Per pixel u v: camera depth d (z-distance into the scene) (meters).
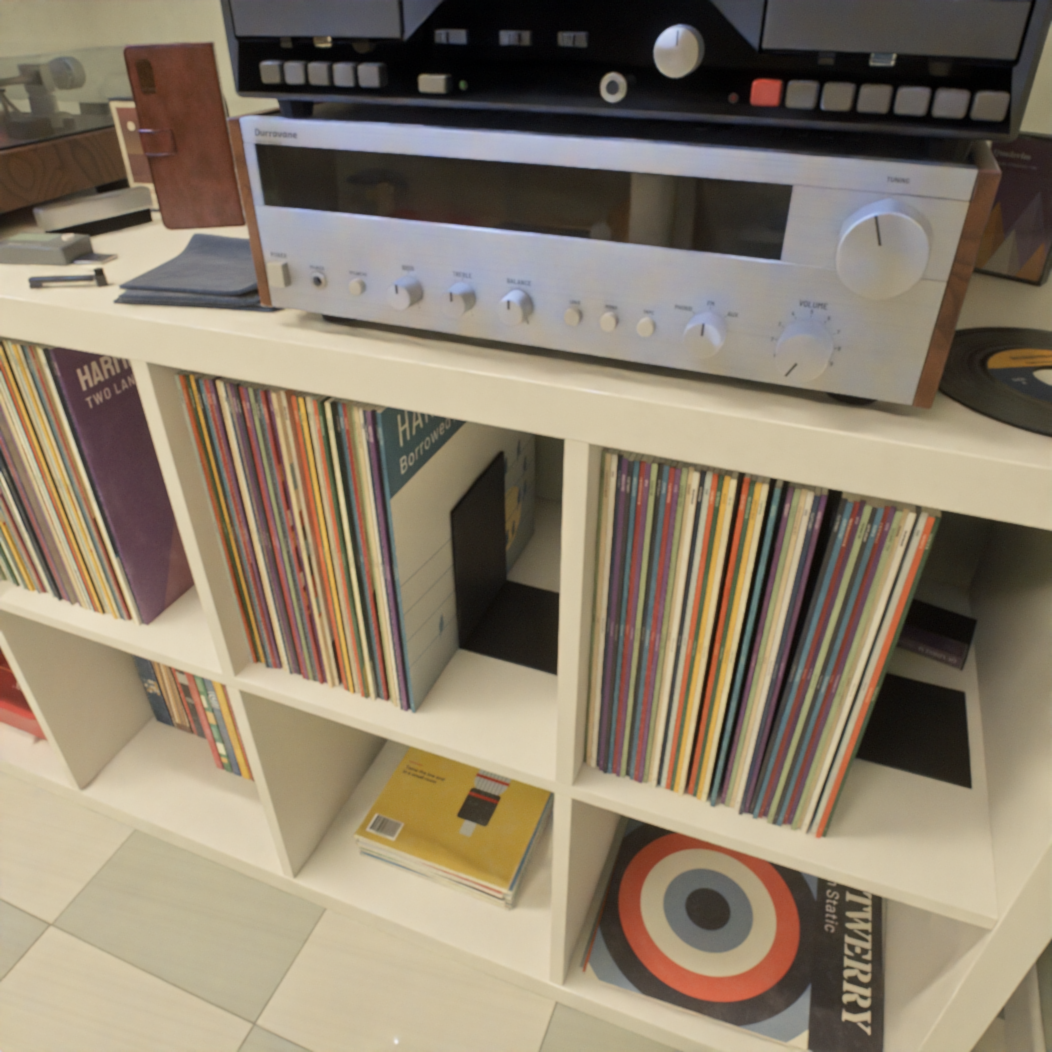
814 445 0.445
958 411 0.457
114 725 1.132
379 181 0.486
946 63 0.354
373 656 0.740
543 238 0.455
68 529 0.807
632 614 0.593
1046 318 0.582
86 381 0.720
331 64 0.455
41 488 0.789
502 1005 0.902
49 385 0.711
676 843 1.018
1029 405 0.458
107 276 0.661
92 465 0.745
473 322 0.501
